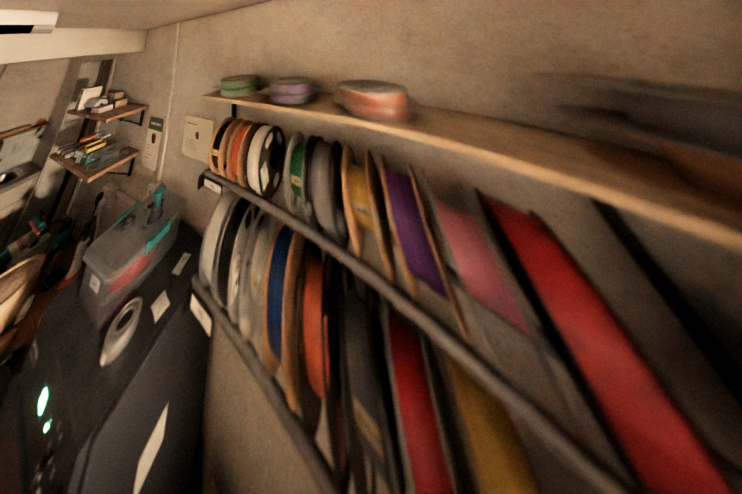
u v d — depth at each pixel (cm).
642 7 50.1
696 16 48.2
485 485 43.2
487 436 44.9
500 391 41.3
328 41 82.7
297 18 93.9
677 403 34.5
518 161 38.0
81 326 83.7
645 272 46.5
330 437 49.9
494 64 56.7
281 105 65.3
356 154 70.0
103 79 281.3
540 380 51.8
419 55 64.8
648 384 35.4
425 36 64.8
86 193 179.0
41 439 74.2
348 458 53.8
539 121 52.6
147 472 74.0
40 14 97.1
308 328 56.4
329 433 49.9
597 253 49.1
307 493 70.1
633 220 47.9
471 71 58.4
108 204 149.2
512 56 55.6
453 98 59.4
